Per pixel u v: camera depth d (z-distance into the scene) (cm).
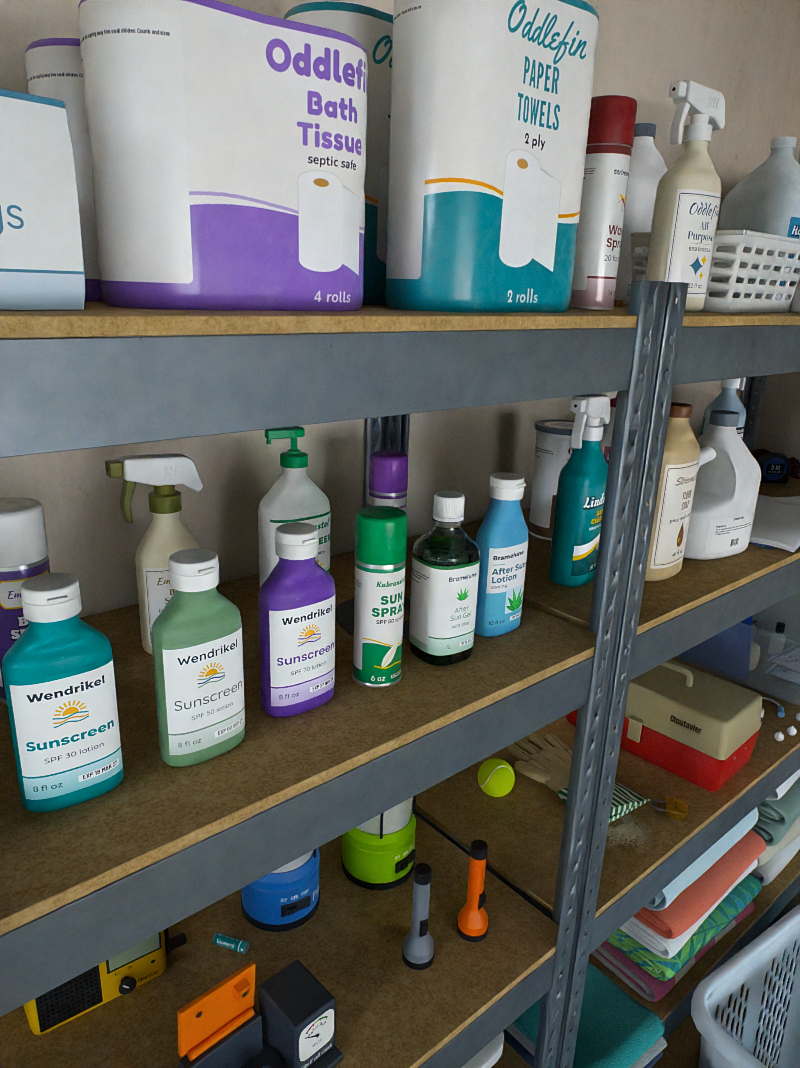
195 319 47.6
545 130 72.0
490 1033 98.9
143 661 83.5
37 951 51.8
